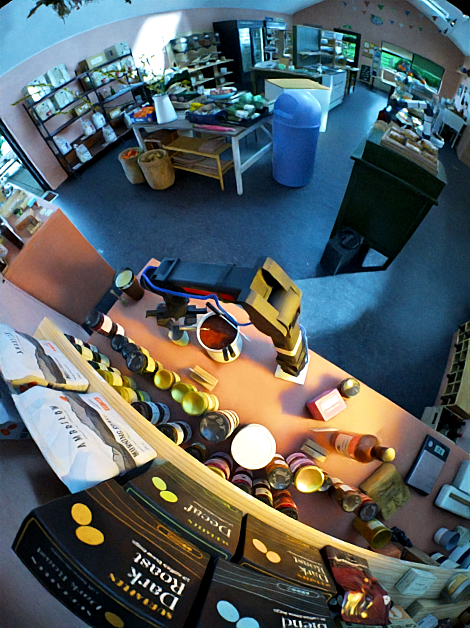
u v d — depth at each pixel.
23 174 3.837
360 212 1.546
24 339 0.313
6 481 0.205
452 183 2.257
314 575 0.172
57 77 1.389
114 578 0.087
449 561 0.270
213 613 0.087
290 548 0.231
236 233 2.110
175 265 0.466
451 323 1.598
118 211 2.439
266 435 0.500
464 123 1.934
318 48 2.255
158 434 0.360
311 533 0.273
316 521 0.553
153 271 0.556
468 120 1.831
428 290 1.731
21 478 0.239
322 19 2.599
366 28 2.158
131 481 0.216
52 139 2.130
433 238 1.918
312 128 1.584
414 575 0.168
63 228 1.325
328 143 2.599
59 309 1.648
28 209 1.199
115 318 0.859
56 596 0.062
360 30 2.373
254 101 1.658
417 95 1.663
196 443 0.651
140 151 2.306
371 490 0.518
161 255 2.115
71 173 3.082
